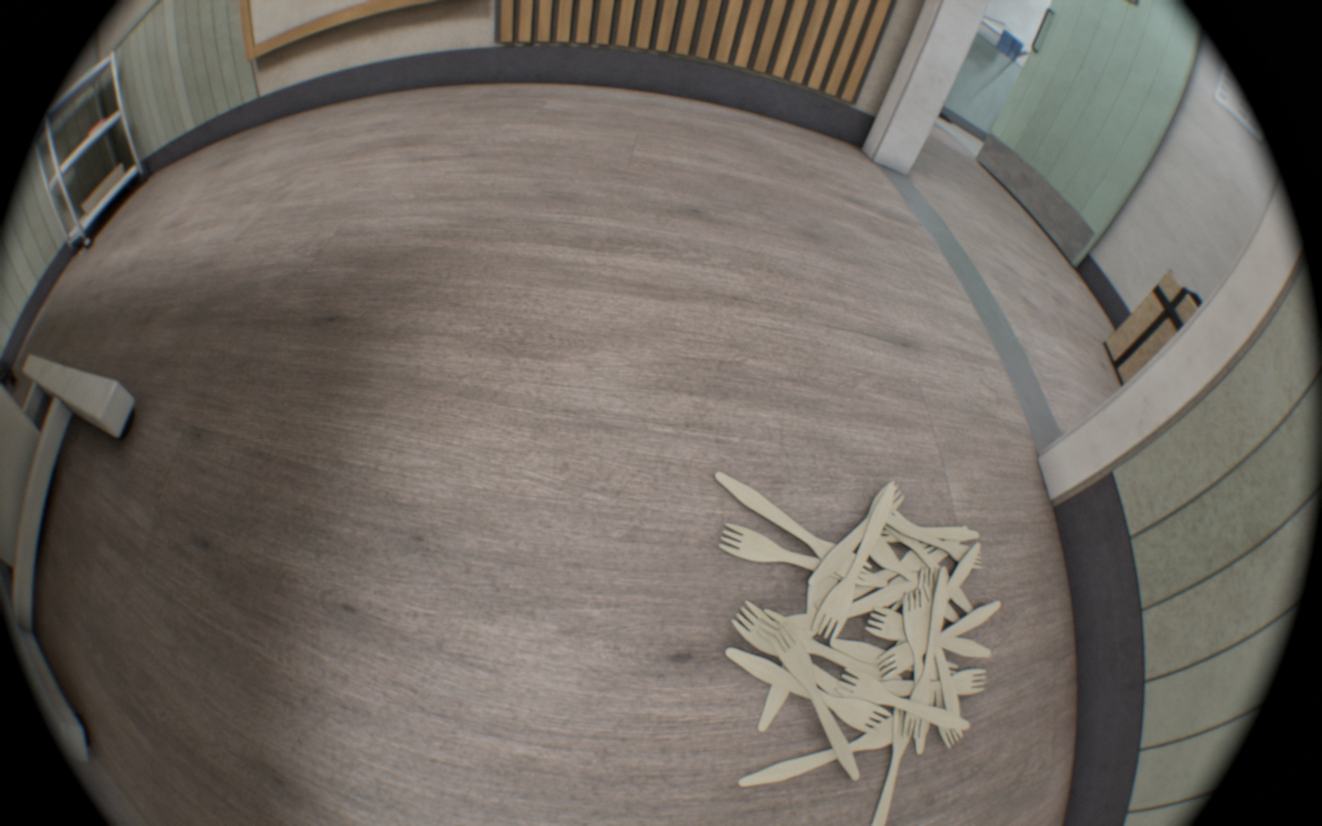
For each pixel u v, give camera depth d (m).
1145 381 0.247
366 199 0.509
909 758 0.234
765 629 0.277
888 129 0.830
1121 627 0.224
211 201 0.507
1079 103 0.768
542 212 0.520
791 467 0.370
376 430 0.325
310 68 0.674
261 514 0.260
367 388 0.344
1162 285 0.496
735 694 0.262
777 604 0.302
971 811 0.193
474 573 0.281
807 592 0.310
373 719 0.206
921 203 0.832
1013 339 0.588
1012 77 1.934
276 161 0.595
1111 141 0.676
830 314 0.495
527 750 0.221
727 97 0.906
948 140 1.726
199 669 0.166
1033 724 0.239
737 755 0.236
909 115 0.776
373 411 0.334
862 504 0.360
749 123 0.874
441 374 0.365
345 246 0.445
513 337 0.400
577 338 0.410
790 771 0.228
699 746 0.238
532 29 0.738
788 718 0.254
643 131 0.729
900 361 0.475
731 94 0.897
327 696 0.204
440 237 0.470
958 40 0.540
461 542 0.292
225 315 0.358
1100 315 0.930
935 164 1.167
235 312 0.364
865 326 0.497
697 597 0.298
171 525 0.219
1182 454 0.183
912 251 0.656
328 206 0.495
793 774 0.227
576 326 0.418
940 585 0.301
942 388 0.466
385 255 0.442
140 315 0.326
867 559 0.331
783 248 0.558
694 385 0.401
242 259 0.415
